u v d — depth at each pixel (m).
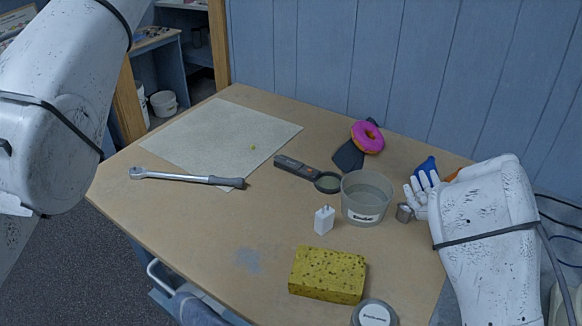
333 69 0.999
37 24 0.193
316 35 0.963
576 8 0.548
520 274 0.245
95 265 1.581
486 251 0.265
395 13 0.801
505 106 0.770
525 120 0.756
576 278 0.583
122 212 0.720
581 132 0.679
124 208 0.730
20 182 0.164
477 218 0.282
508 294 0.246
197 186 0.797
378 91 0.958
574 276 0.588
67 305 1.381
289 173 0.842
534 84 0.697
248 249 0.658
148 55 2.685
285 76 1.114
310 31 0.966
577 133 0.687
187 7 2.335
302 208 0.750
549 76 0.665
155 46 2.275
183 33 2.917
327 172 0.830
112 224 1.810
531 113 0.738
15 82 0.173
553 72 0.654
